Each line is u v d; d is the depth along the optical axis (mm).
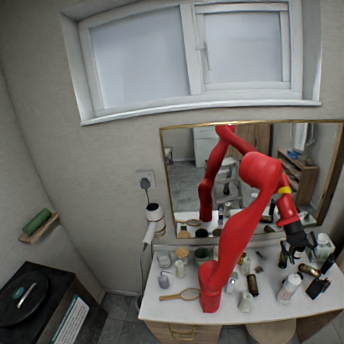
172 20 641
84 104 771
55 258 994
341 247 907
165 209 913
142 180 782
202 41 662
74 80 684
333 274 649
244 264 771
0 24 557
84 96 768
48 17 543
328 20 425
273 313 584
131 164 820
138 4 599
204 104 644
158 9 615
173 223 950
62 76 663
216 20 623
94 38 706
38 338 439
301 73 636
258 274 783
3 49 615
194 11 592
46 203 991
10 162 750
